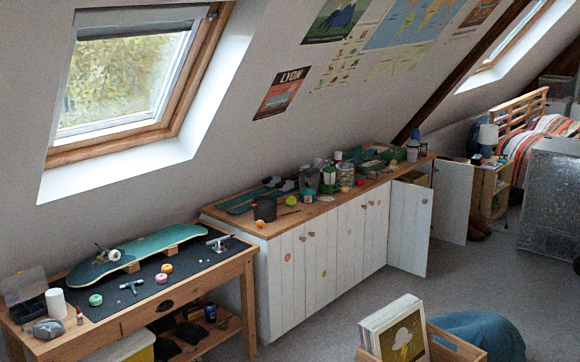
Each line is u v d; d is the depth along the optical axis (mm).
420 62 3695
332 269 3397
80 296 2374
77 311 2163
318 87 2943
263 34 2176
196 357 2784
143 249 2654
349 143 4185
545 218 3990
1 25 1374
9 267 2397
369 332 1995
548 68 7050
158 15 1951
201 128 2547
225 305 3311
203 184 3023
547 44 5931
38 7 1401
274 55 2367
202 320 3066
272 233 2858
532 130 5325
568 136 5185
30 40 1470
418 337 2161
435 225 4274
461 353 2086
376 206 3624
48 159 2229
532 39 5480
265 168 3448
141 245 2695
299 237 3052
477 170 4581
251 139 2941
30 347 2049
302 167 3712
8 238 2201
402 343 2094
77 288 2438
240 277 2872
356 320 3367
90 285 2460
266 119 2855
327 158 4137
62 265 2720
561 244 3982
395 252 3847
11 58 1478
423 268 3719
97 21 1791
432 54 3719
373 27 2771
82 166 2344
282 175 3780
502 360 2382
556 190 3881
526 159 4763
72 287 2423
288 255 3015
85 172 2331
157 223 3057
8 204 2012
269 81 2532
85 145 2340
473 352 2040
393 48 3175
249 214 3100
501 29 4032
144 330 2609
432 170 4330
